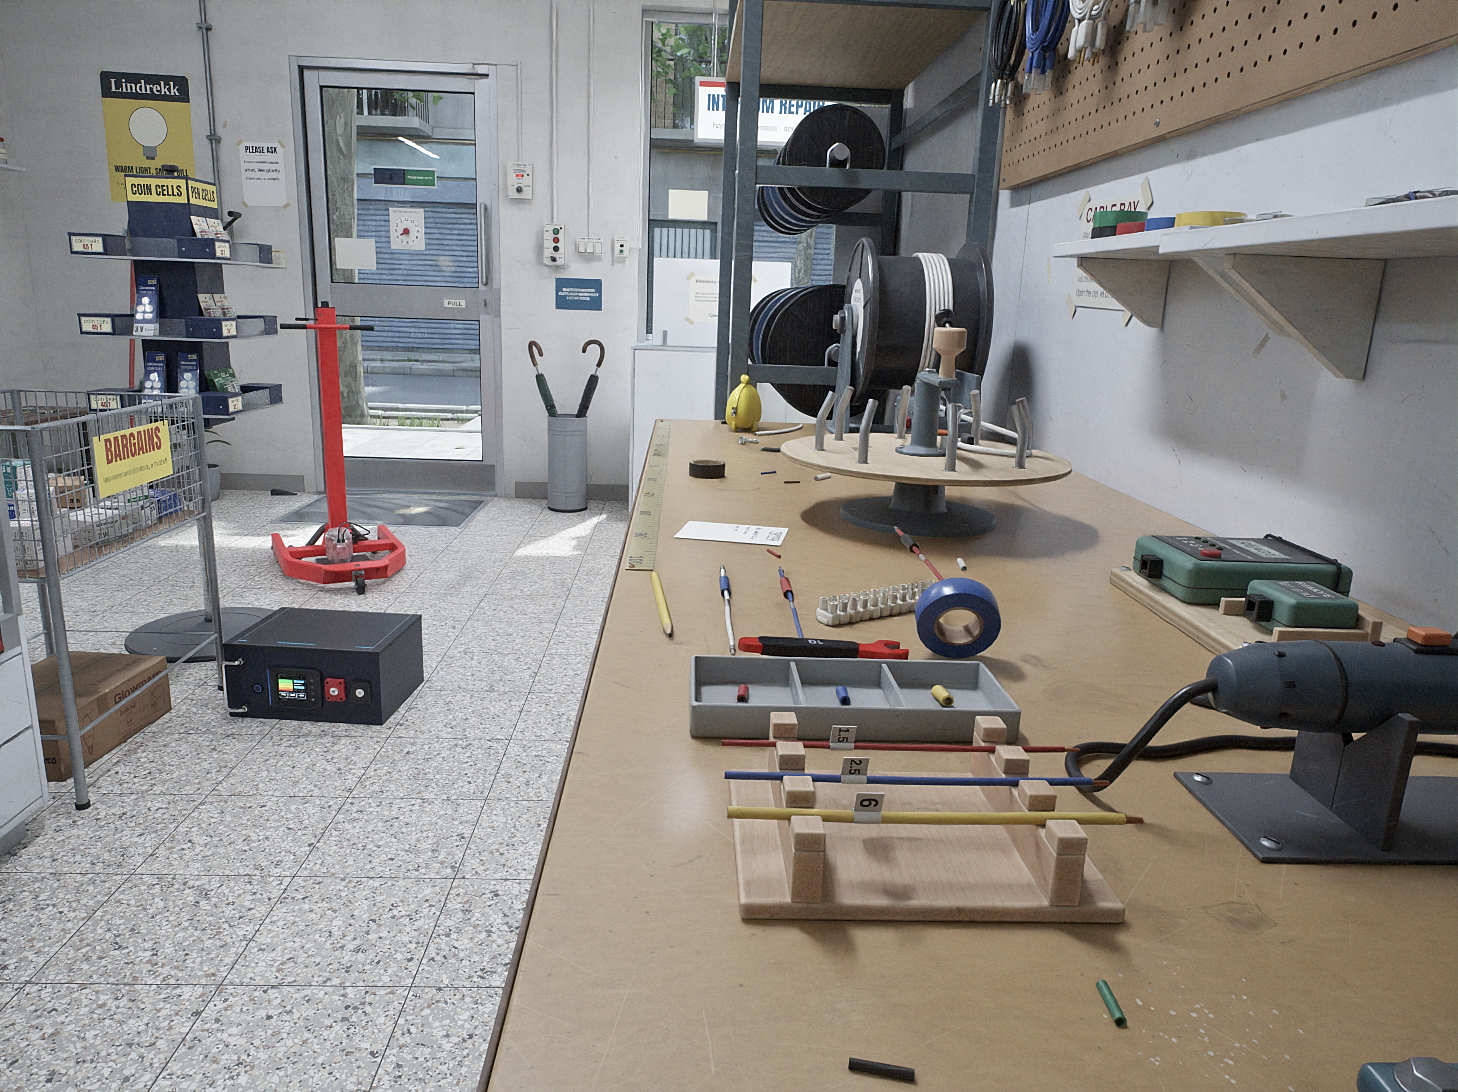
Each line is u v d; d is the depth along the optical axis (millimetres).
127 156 4806
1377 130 837
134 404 2763
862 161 1875
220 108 4769
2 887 1780
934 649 657
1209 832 450
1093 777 499
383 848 1948
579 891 388
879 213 2727
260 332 2948
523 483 5251
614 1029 316
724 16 4828
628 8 4719
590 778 478
